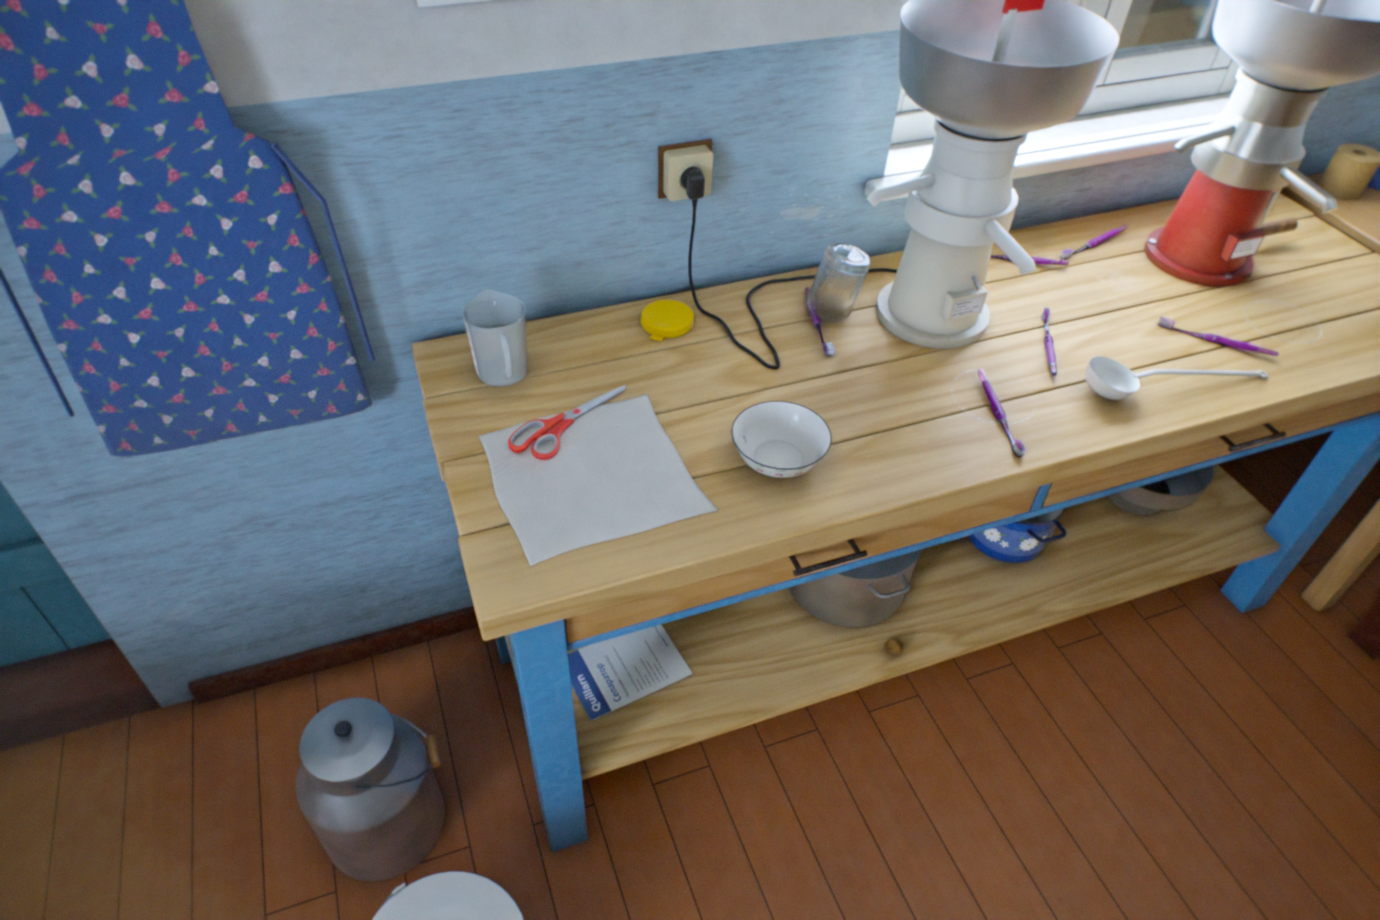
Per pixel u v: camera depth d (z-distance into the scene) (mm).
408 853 1640
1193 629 2114
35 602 1863
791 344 1520
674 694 1704
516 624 1143
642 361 1478
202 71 1100
